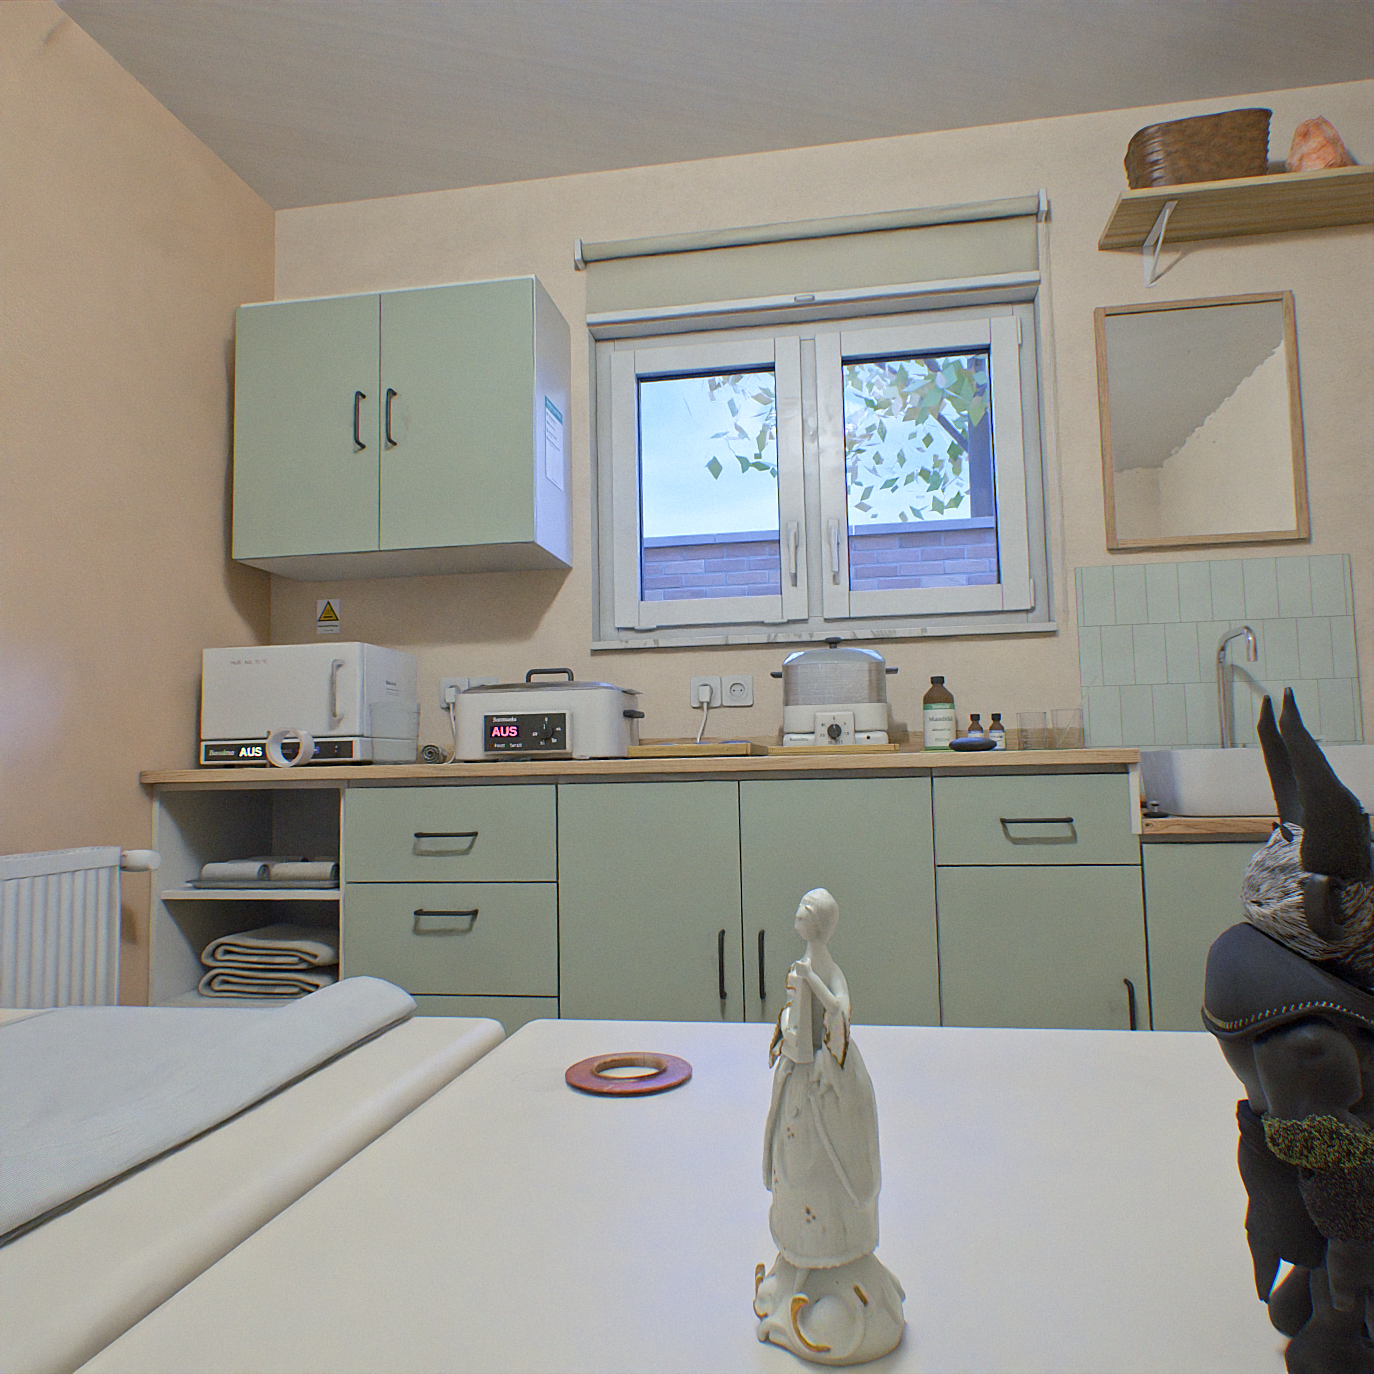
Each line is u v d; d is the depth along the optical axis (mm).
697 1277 515
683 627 2772
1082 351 2579
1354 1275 380
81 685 2185
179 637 2505
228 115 2557
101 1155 652
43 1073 884
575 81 2458
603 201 2824
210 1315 489
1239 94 2559
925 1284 504
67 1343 485
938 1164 654
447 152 2729
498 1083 844
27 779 2035
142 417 2401
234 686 2469
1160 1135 696
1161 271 2562
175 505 2507
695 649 2685
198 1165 679
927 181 2678
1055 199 2619
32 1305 502
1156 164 2384
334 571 2735
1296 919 428
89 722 2204
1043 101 2570
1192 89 2536
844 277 2676
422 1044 970
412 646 2818
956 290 2643
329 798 2814
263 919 2777
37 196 2111
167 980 2390
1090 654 2511
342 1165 732
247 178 2828
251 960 2379
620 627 2784
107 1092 795
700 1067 876
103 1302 513
